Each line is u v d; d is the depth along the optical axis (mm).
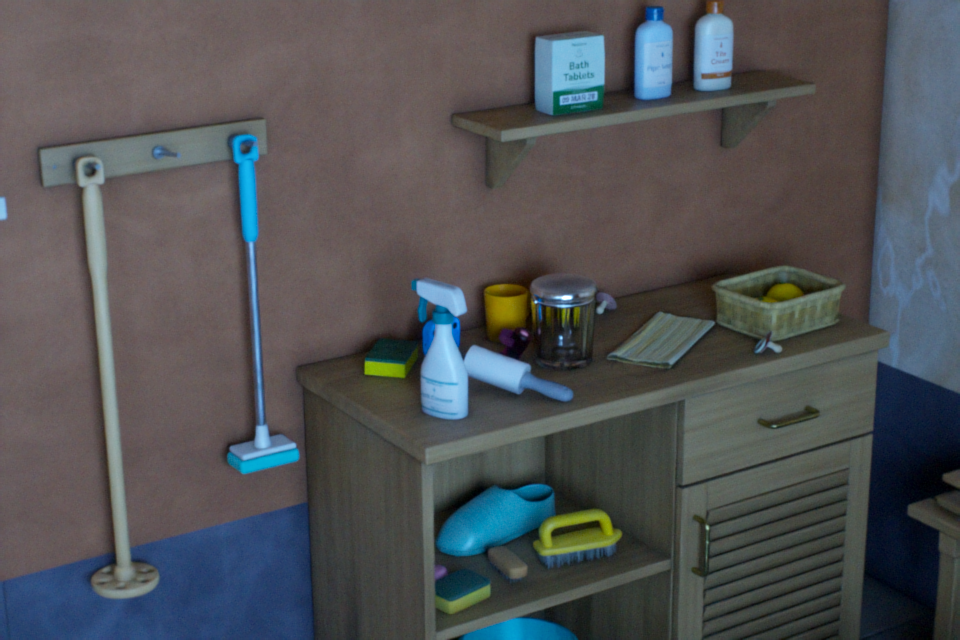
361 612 3047
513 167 3110
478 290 3236
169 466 2991
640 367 3041
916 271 3663
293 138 2950
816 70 3534
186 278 2914
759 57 3446
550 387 2890
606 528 3113
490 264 3235
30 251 2758
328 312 3077
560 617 3463
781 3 3439
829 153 3614
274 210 2967
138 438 2945
